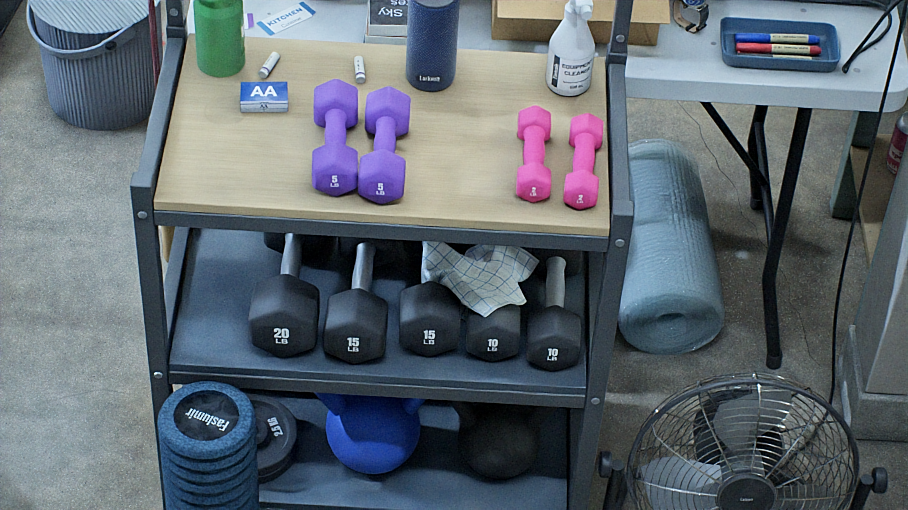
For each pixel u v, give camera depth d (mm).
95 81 3899
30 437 3422
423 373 2949
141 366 3550
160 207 2702
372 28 3016
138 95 3971
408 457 3203
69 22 3813
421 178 2749
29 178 3889
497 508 3194
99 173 3908
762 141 3660
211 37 2829
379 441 3141
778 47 3090
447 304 2931
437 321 2908
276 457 3195
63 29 3800
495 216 2700
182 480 2914
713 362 3616
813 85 3054
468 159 2781
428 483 3225
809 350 3647
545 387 2945
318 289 2951
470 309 2953
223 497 2936
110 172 3911
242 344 2976
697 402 3544
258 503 3046
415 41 2820
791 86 3052
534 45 3096
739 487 3054
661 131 4070
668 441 3164
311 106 2848
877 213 3632
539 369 2965
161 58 4002
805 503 3155
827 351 3647
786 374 3602
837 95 3061
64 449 3406
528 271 3072
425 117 2842
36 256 3736
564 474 3250
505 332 2916
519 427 3167
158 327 2880
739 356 3629
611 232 2698
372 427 3139
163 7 4294
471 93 2884
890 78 2989
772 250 3436
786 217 3383
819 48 3094
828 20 3173
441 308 2917
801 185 3970
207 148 2775
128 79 3922
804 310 3720
